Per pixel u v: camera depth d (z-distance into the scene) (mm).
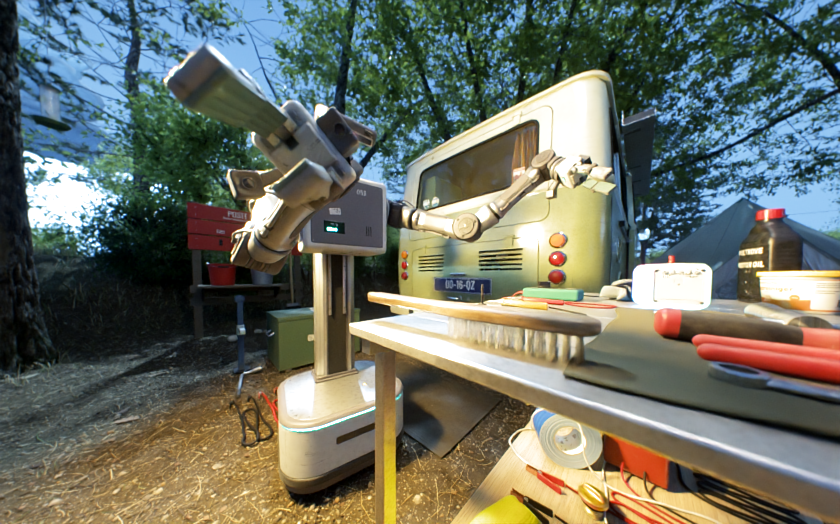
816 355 153
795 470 75
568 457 581
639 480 547
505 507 421
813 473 73
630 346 197
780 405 105
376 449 306
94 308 2457
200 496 707
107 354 1954
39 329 1684
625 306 478
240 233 467
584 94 1190
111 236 2533
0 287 1495
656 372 145
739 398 112
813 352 154
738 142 5267
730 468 83
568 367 153
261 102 127
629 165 2182
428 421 1057
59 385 1408
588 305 491
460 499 701
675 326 214
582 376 137
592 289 1141
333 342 955
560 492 509
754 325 186
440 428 1011
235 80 101
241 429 996
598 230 1127
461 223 798
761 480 79
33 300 1670
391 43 4412
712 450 86
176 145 4513
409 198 2119
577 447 590
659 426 97
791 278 405
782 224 511
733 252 4193
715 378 132
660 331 224
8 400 1233
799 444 86
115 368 1666
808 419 95
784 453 81
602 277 1141
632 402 114
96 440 945
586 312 396
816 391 111
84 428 1018
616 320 314
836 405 108
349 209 781
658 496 508
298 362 1648
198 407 1182
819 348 155
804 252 3589
